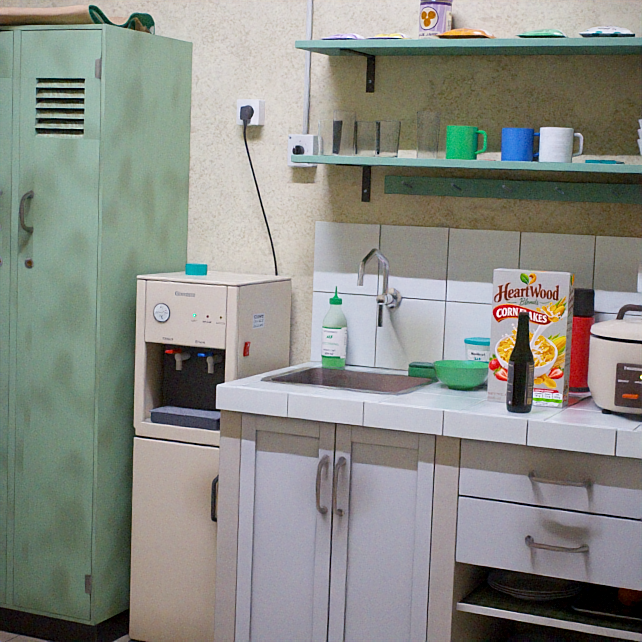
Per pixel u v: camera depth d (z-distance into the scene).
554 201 3.563
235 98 3.930
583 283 3.538
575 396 3.416
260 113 3.869
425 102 3.690
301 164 3.815
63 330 3.694
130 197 3.730
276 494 3.380
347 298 3.822
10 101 3.708
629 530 3.009
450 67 3.653
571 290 3.226
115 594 3.816
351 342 3.827
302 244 3.877
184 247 4.015
